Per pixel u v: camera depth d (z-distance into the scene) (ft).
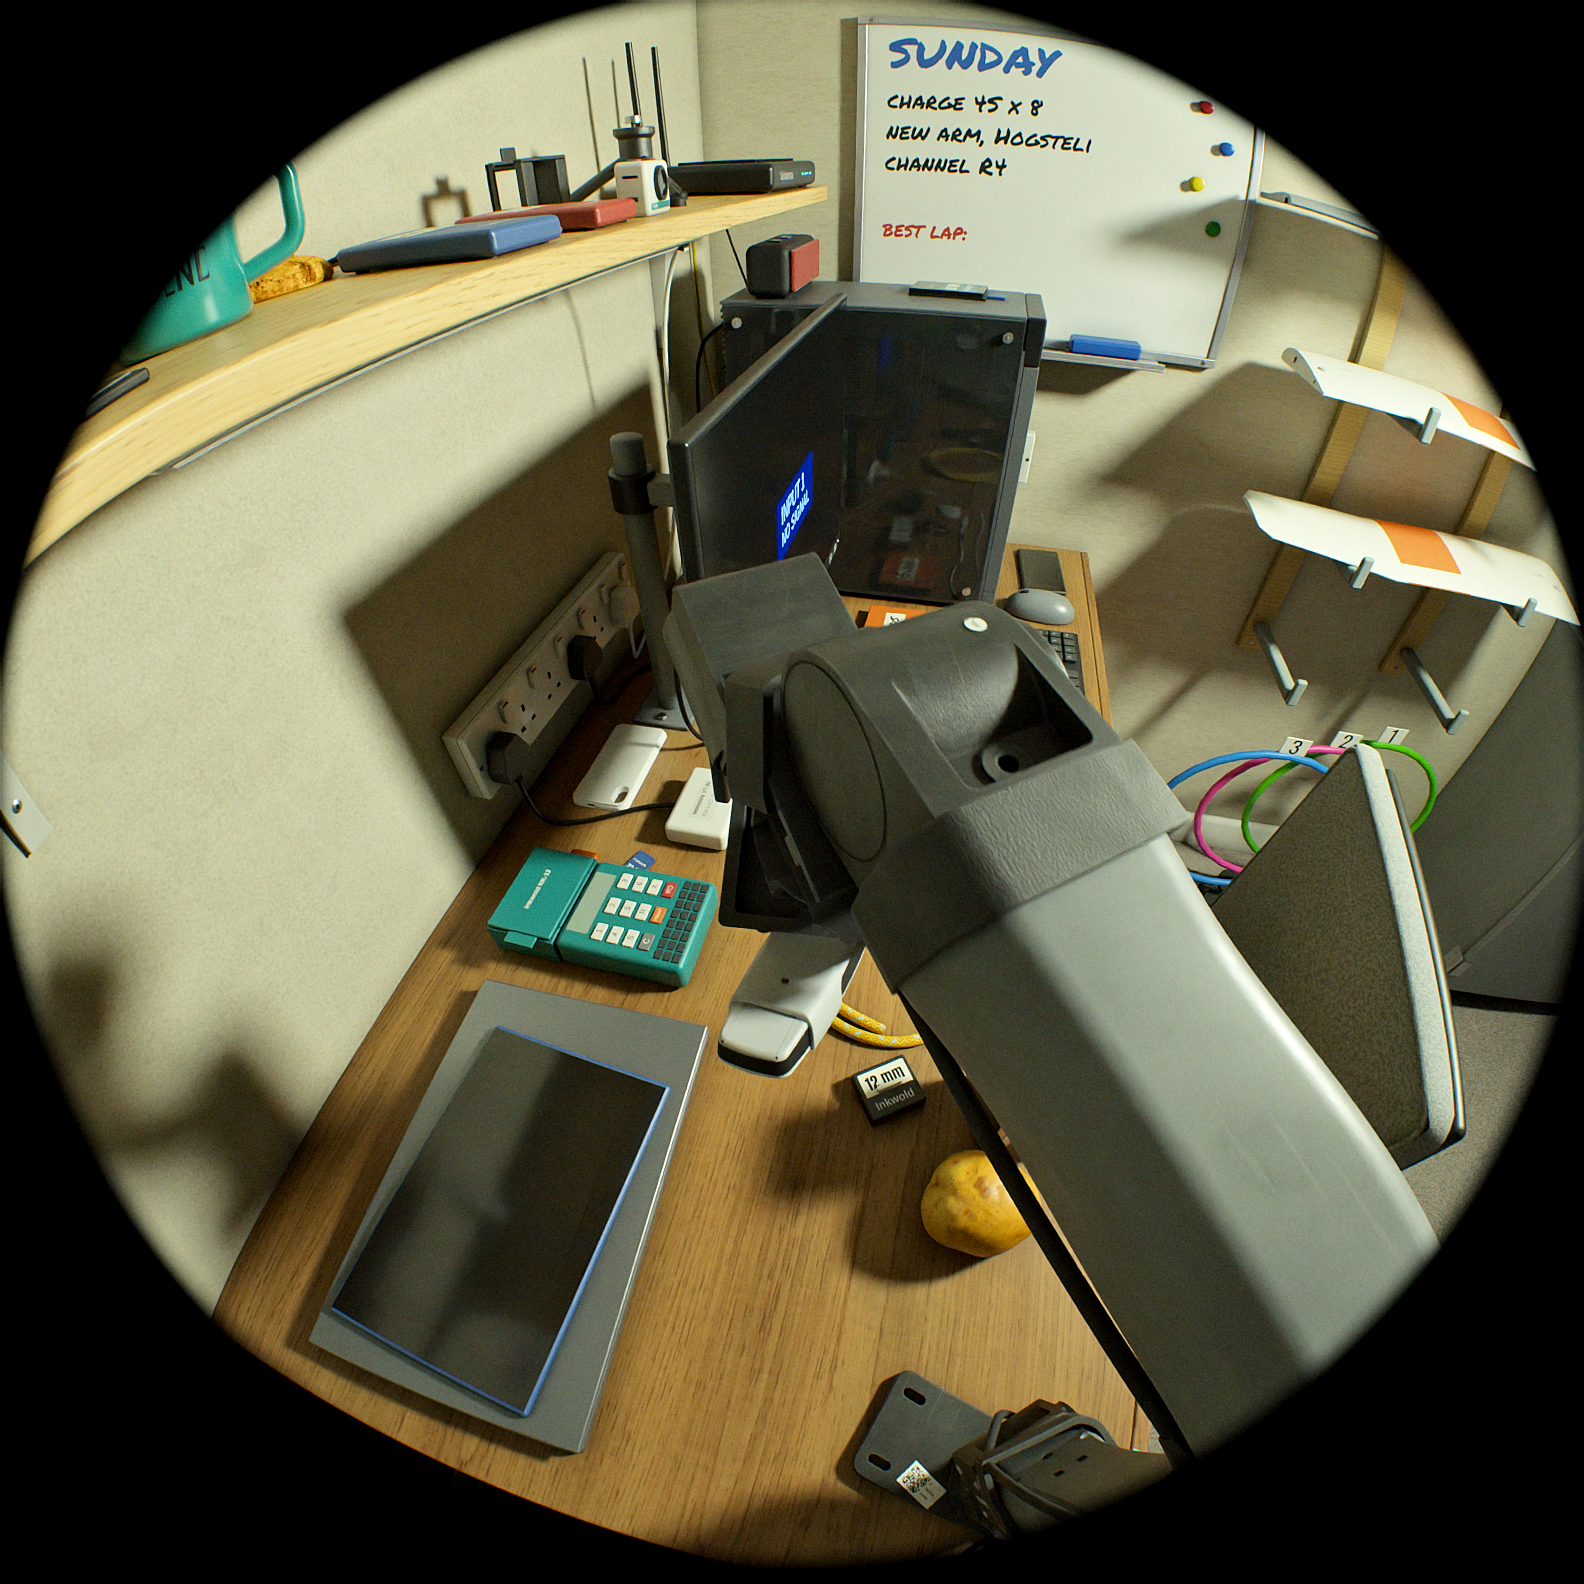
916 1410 1.338
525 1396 1.302
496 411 2.131
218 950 1.467
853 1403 1.376
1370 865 1.844
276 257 0.918
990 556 3.371
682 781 2.755
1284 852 2.334
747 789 0.684
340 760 1.774
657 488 2.302
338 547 1.642
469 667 2.252
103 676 1.124
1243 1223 0.318
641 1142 1.708
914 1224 1.649
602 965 2.113
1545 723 3.596
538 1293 1.456
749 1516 1.207
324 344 0.754
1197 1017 0.384
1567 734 3.364
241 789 1.483
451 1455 1.255
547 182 1.695
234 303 0.861
